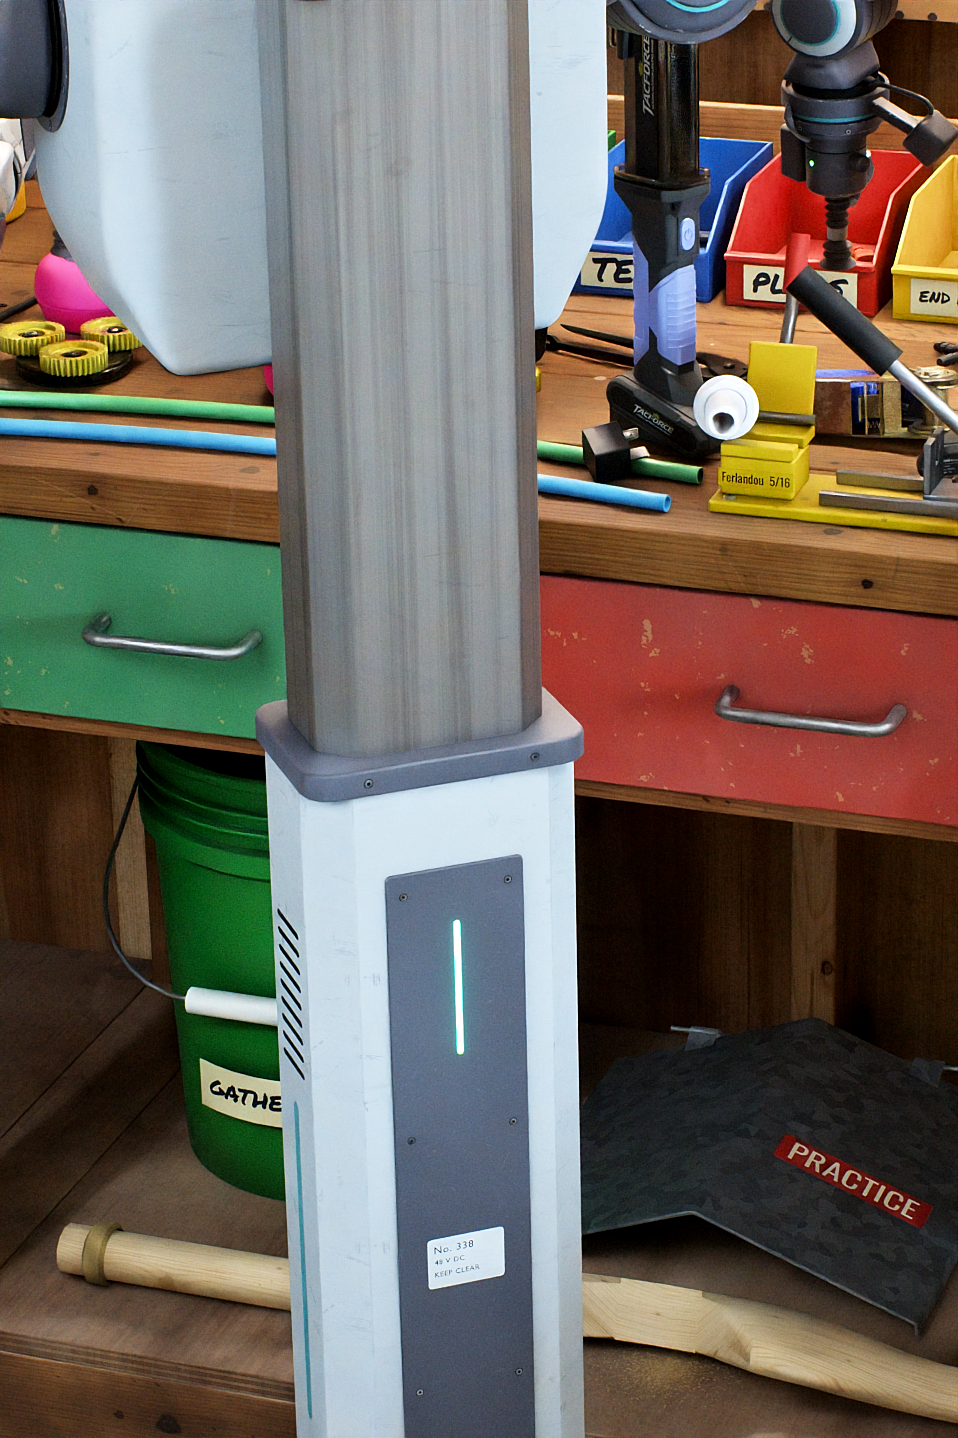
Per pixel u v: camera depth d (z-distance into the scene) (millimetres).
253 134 2297
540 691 2378
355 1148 2411
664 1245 3269
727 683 2748
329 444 2270
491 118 2226
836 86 2748
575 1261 2505
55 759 3827
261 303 2333
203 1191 3363
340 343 2244
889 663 2703
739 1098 3339
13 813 3864
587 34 2341
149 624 2880
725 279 3177
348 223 2220
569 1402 2530
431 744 2347
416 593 2310
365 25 2184
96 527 2866
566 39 2338
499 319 2268
